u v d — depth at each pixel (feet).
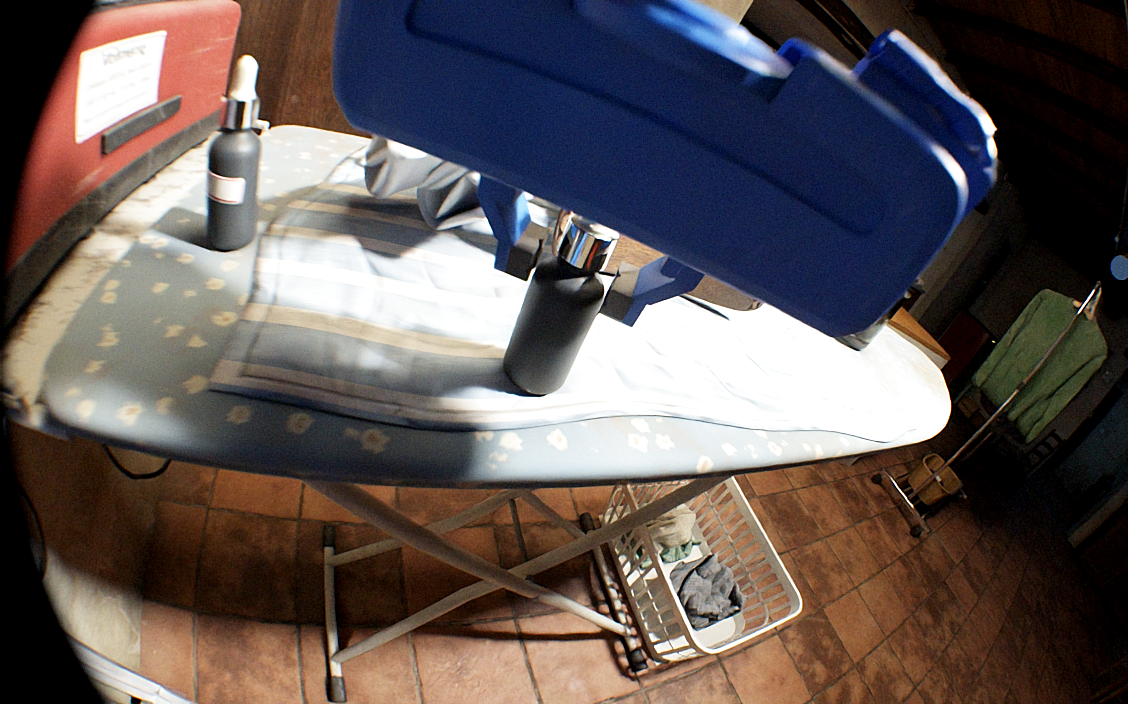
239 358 0.375
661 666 2.823
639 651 2.776
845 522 5.456
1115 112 3.428
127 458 1.158
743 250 0.397
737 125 0.315
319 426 0.396
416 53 0.280
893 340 2.350
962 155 0.312
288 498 2.318
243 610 1.514
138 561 1.048
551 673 2.423
